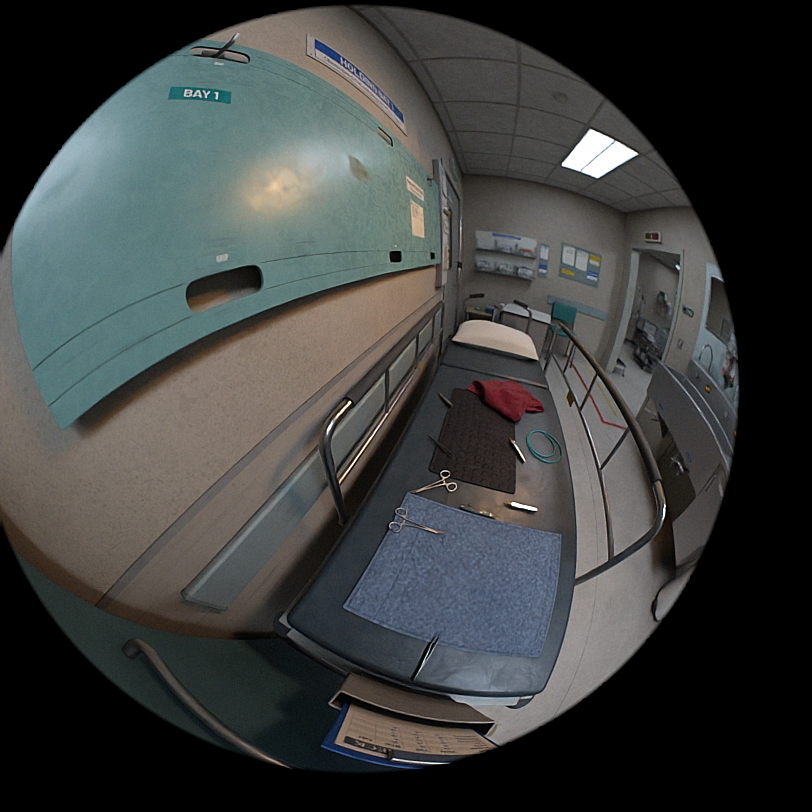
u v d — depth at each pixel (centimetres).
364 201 43.8
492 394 81.5
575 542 31.9
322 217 34.5
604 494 33.0
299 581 64.9
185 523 26.2
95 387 12.1
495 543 39.7
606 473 102.3
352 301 57.9
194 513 27.9
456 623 26.4
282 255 30.0
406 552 42.2
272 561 49.1
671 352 70.3
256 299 28.5
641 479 79.1
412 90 48.2
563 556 30.4
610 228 129.9
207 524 30.6
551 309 261.5
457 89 48.0
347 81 22.6
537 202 186.9
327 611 31.9
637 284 252.9
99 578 9.3
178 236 16.1
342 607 32.7
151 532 20.6
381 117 40.8
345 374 62.6
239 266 24.5
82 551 8.5
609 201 98.5
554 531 37.0
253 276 30.8
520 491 50.0
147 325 16.4
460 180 210.0
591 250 173.1
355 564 41.2
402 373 104.1
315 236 34.6
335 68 16.7
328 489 69.6
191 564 26.7
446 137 120.5
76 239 5.8
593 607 33.8
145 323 16.1
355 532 48.0
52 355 6.9
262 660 26.2
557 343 279.7
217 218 19.2
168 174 11.1
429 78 42.6
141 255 13.3
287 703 12.0
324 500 68.8
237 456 35.9
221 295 27.1
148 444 21.2
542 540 36.1
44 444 6.9
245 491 38.4
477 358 117.8
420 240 85.4
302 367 47.0
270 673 21.6
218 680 10.1
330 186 33.2
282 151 21.6
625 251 128.6
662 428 76.0
